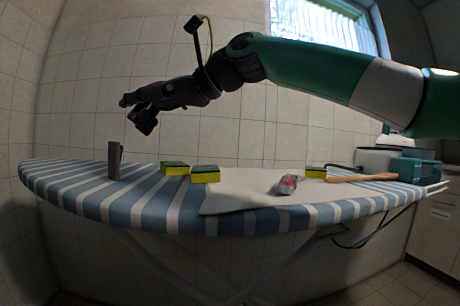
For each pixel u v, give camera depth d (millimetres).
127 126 598
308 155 694
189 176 382
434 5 731
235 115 650
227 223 185
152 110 335
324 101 701
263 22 665
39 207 531
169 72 614
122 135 596
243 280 674
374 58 136
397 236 837
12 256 320
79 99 562
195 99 282
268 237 681
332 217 205
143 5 591
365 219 764
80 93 562
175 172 378
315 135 697
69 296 517
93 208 167
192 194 255
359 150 548
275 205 222
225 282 432
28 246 421
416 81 104
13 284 275
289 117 679
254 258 676
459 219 484
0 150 343
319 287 740
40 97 524
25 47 388
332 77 166
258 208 213
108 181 260
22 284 318
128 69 591
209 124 639
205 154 639
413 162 316
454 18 585
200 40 625
